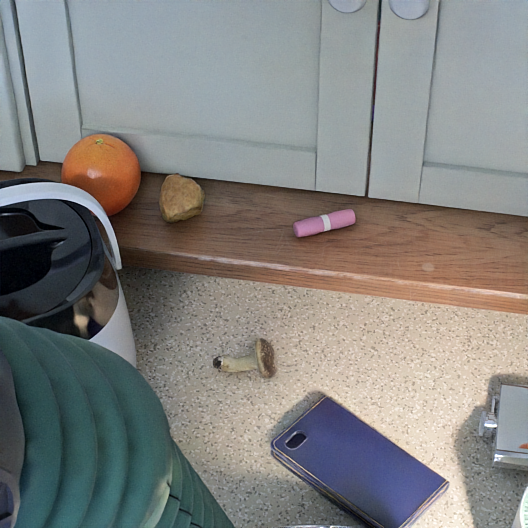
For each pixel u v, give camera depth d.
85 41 1.128
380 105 1.117
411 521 1.024
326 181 1.197
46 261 1.003
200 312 1.199
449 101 1.110
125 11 1.096
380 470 1.049
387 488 1.036
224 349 1.166
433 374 1.145
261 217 1.187
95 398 0.331
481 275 1.134
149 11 1.092
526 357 1.159
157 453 0.350
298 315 1.197
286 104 1.145
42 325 0.950
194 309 1.201
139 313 1.197
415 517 1.027
